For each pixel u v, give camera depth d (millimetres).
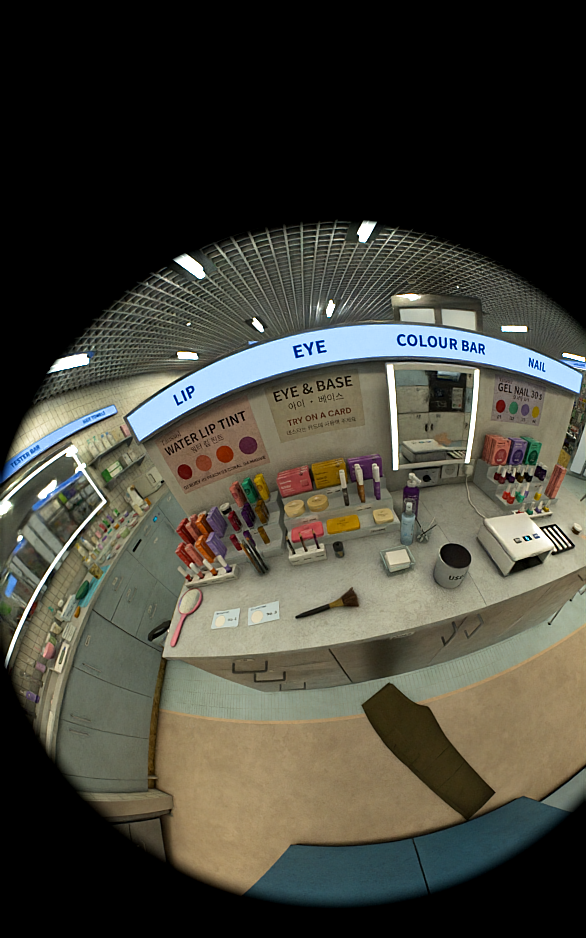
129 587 1193
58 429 605
